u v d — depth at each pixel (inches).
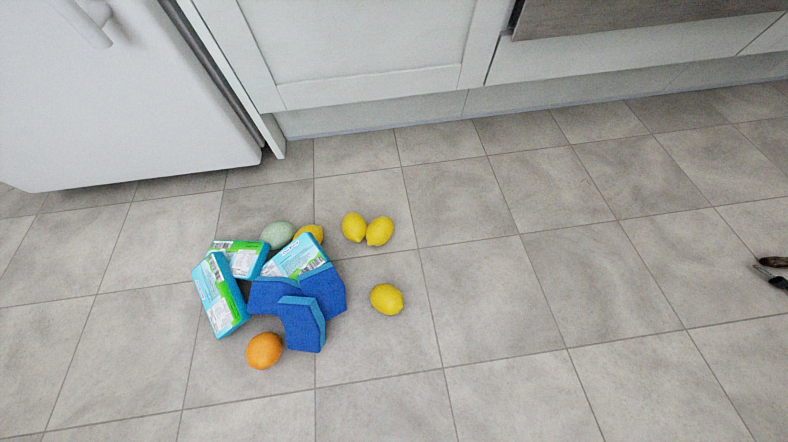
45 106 16.95
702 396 16.80
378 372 17.99
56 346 19.42
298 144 28.14
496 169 25.76
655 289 19.98
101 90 16.53
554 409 16.73
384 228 20.90
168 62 15.62
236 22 15.94
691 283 20.10
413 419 16.71
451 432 16.35
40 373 18.61
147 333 19.65
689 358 17.80
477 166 26.00
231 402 17.45
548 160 26.08
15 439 16.88
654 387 17.10
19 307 20.86
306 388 17.68
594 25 17.61
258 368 16.98
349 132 28.52
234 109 21.87
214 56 17.48
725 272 20.41
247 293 20.81
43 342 19.58
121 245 23.15
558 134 27.64
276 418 16.96
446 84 21.94
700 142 26.54
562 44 20.18
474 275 20.92
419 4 16.71
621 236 22.07
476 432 16.31
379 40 18.33
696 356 17.84
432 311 19.74
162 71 16.03
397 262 21.62
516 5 17.97
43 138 19.01
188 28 16.65
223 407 17.33
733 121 27.73
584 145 26.83
